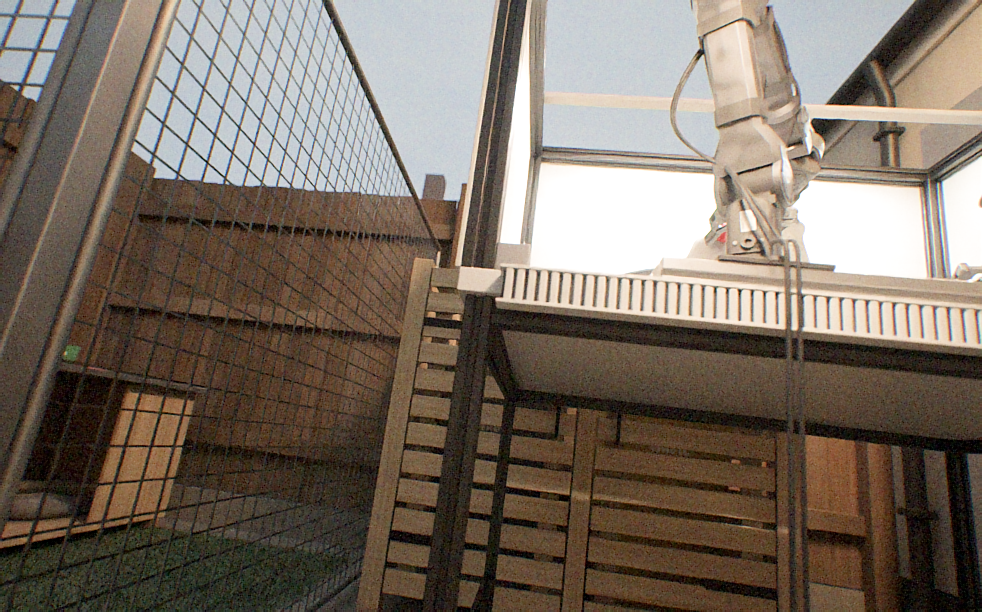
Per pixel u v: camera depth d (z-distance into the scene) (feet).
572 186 5.576
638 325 1.873
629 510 5.059
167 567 5.739
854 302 1.678
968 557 4.231
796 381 2.799
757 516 4.914
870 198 5.225
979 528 5.202
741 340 1.800
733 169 2.124
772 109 2.564
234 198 9.570
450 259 8.556
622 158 5.461
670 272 1.917
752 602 4.736
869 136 8.494
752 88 2.016
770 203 1.936
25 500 6.156
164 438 7.456
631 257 5.309
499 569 5.001
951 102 6.800
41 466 7.827
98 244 2.007
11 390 1.700
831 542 7.255
